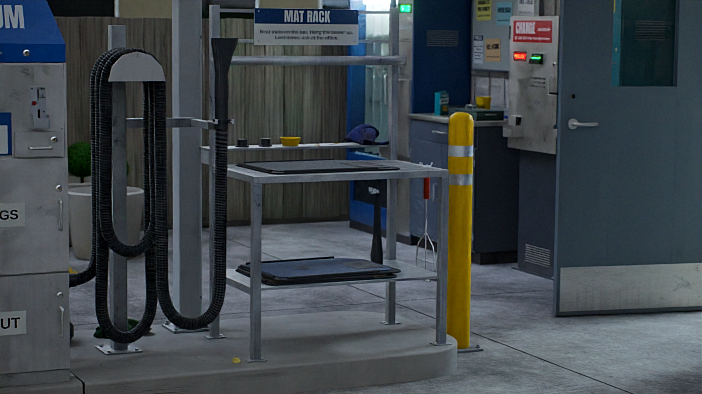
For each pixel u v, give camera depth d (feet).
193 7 22.111
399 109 34.305
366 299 27.518
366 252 33.151
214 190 21.848
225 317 25.711
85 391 19.318
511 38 30.636
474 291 28.455
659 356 23.024
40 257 19.010
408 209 34.228
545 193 30.096
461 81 34.291
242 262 31.600
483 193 31.392
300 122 37.183
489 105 33.074
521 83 30.354
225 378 20.098
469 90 34.401
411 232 33.926
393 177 21.184
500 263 31.779
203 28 35.896
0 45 18.581
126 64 19.884
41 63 18.807
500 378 21.488
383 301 27.338
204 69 36.014
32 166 18.846
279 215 37.211
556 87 29.197
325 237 35.399
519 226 31.042
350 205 37.044
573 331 24.835
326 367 20.699
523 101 30.311
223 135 20.227
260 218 20.418
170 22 35.542
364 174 20.993
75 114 34.838
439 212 21.614
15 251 18.871
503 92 33.162
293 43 22.153
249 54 36.445
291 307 26.673
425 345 21.748
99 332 21.975
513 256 31.893
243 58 21.406
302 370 20.554
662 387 21.052
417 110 33.906
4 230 18.786
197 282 22.588
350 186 37.002
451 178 23.001
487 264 31.654
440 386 20.978
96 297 20.456
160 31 35.471
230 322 23.266
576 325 25.334
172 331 22.435
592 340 24.142
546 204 30.078
